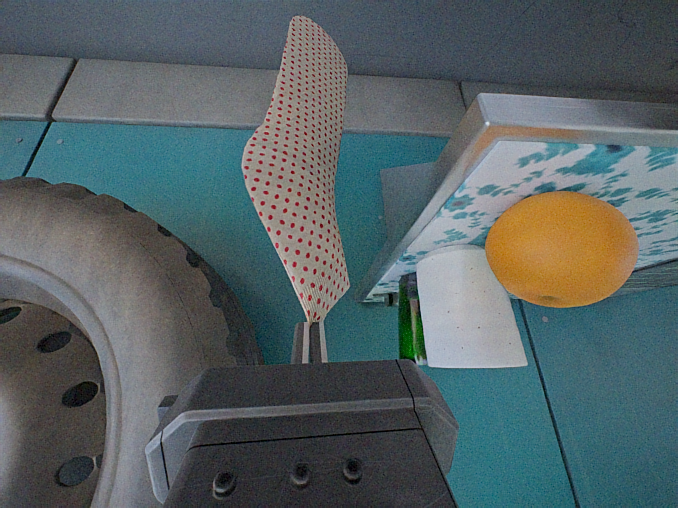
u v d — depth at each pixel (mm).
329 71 316
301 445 88
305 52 296
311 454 85
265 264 526
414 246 244
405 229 224
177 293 273
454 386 472
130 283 269
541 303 162
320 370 117
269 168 206
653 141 133
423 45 683
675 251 286
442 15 623
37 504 232
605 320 544
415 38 667
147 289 269
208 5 589
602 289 136
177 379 242
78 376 278
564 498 424
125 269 274
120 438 232
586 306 552
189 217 549
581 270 133
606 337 530
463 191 163
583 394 486
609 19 644
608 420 473
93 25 616
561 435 458
